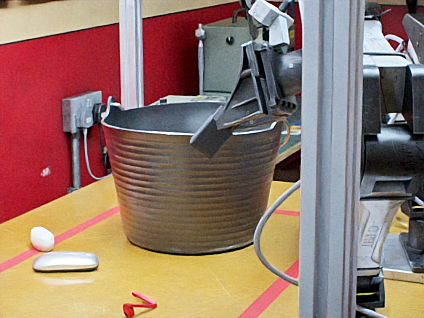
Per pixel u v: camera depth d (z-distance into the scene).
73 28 2.565
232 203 1.756
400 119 1.758
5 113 2.318
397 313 1.503
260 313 1.508
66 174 2.595
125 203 1.811
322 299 0.851
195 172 1.716
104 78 2.737
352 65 0.797
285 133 2.910
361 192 1.093
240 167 1.737
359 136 0.834
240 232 1.790
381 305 1.276
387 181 1.109
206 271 1.697
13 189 2.375
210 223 1.755
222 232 1.769
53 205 2.108
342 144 0.807
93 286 1.627
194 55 3.275
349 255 0.838
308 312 0.849
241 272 1.691
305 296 0.847
